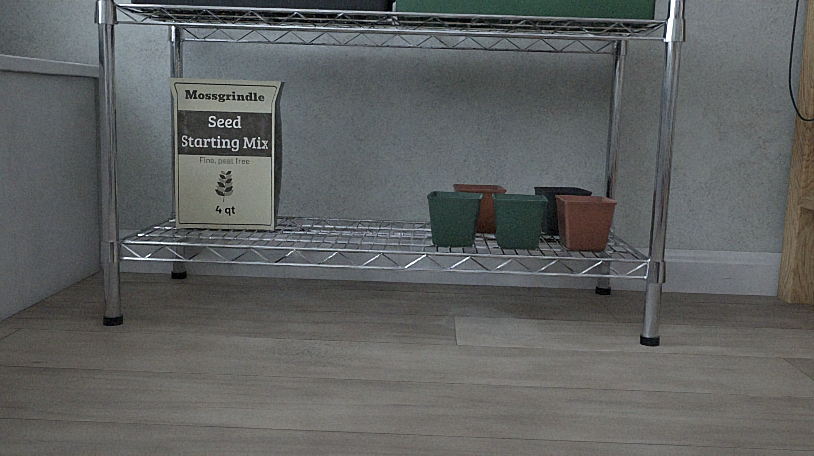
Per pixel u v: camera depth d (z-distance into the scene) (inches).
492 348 50.43
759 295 67.68
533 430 37.83
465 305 61.05
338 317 56.49
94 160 66.76
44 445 34.52
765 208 67.16
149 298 60.05
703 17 64.94
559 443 36.47
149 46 66.32
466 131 66.77
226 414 38.55
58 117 59.98
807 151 63.07
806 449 36.69
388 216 68.00
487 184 67.39
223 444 35.21
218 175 57.61
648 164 66.83
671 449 36.21
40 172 57.48
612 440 36.98
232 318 55.34
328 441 35.87
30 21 66.24
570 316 58.83
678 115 66.17
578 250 54.46
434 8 52.74
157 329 52.16
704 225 67.49
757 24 64.93
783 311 62.42
